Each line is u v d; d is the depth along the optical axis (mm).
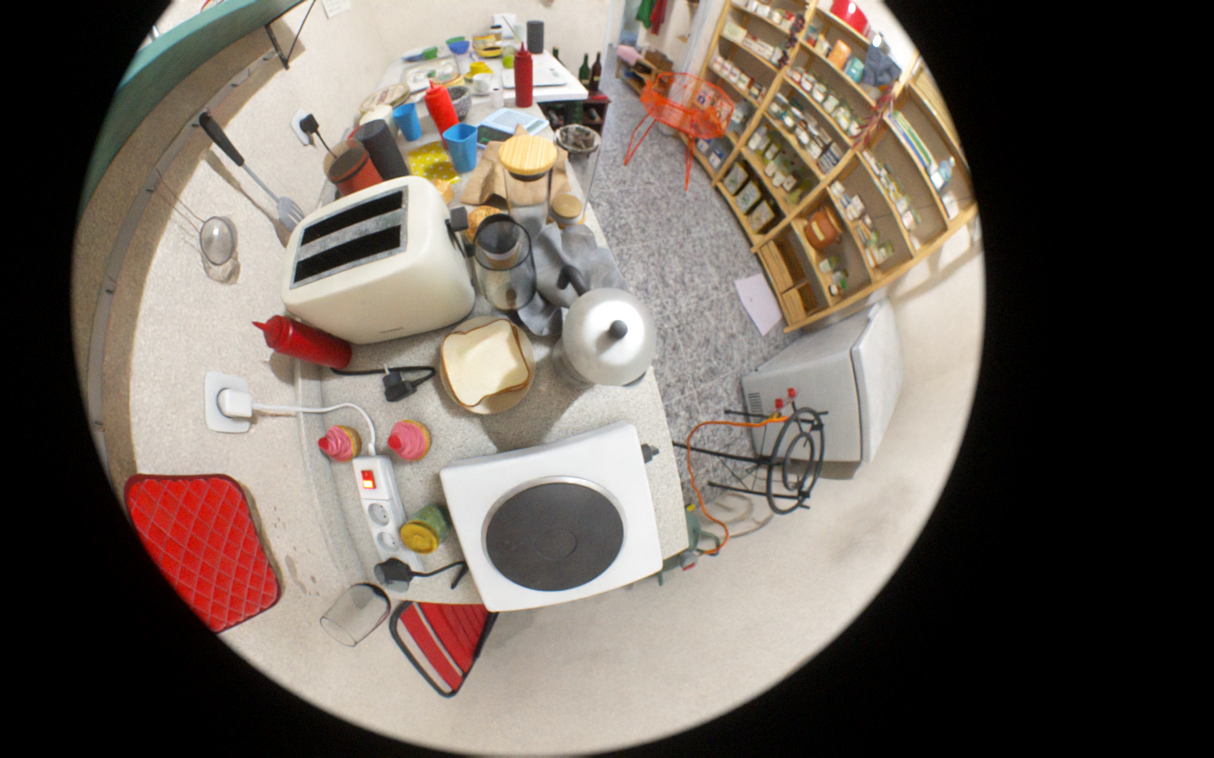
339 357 364
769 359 1212
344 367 387
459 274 336
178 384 97
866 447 267
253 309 271
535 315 422
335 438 296
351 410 364
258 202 289
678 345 1283
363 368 392
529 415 368
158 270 84
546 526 241
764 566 298
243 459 164
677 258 1482
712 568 454
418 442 312
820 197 901
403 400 374
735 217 1627
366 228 267
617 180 1723
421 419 364
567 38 1123
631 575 208
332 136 545
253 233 280
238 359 219
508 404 359
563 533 237
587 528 237
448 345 363
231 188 217
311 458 281
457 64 828
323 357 327
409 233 263
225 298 211
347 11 450
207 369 154
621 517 245
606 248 464
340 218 290
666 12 1396
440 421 364
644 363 228
